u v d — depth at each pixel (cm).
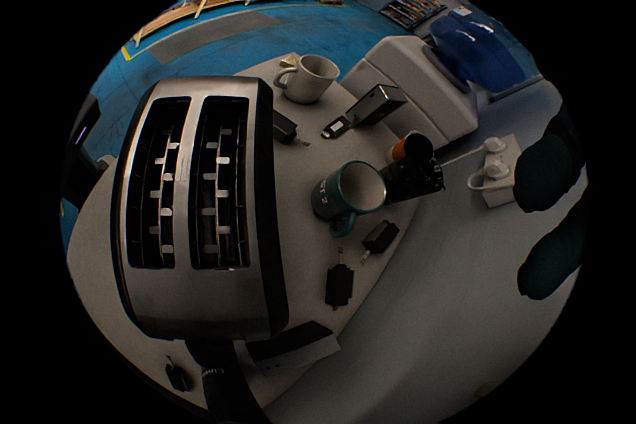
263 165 16.0
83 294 10.7
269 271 14.2
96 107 15.3
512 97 40.9
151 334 9.1
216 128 20.1
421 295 28.3
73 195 30.0
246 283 13.2
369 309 34.4
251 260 13.7
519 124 32.7
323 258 35.3
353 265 37.4
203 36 113.3
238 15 136.4
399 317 27.8
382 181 32.3
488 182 28.7
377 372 20.6
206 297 11.7
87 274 14.1
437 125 45.7
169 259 22.1
